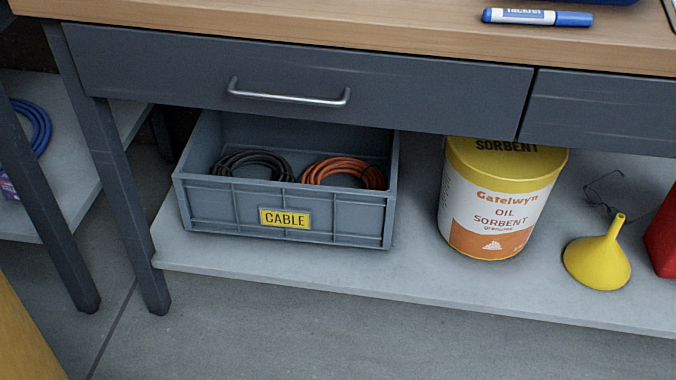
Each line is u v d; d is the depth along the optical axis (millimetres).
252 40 785
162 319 1347
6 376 471
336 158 1365
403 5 765
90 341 1305
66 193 1265
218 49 798
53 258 1207
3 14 992
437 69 768
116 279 1424
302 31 756
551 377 1262
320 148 1434
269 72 811
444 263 1222
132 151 1757
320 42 763
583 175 1420
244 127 1415
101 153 999
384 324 1346
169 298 1347
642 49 705
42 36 1565
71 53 841
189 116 1681
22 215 1218
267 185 1137
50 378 604
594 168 1439
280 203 1184
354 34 747
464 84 778
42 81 1556
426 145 1490
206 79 836
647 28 730
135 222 1121
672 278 1206
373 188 1290
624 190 1386
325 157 1431
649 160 1463
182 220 1296
